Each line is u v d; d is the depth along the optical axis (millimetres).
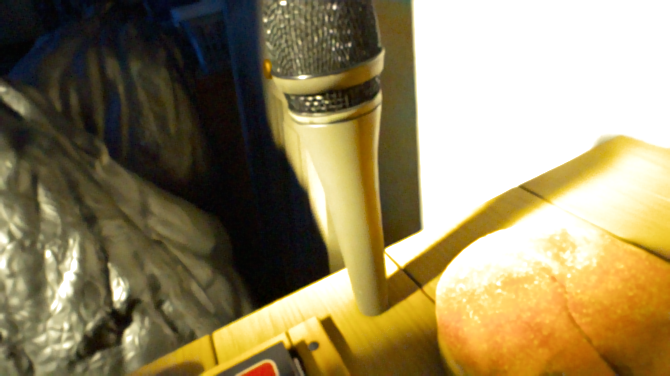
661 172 297
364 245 199
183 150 762
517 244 192
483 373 157
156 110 719
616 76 348
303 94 149
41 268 333
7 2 2011
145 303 368
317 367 201
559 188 303
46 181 356
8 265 322
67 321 333
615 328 145
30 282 327
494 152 529
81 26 691
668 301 154
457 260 201
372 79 154
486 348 157
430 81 601
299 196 722
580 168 321
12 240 325
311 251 755
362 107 155
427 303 232
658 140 336
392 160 825
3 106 394
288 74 148
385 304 230
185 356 232
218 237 631
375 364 205
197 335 387
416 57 611
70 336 332
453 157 620
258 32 708
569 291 163
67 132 484
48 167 366
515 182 514
